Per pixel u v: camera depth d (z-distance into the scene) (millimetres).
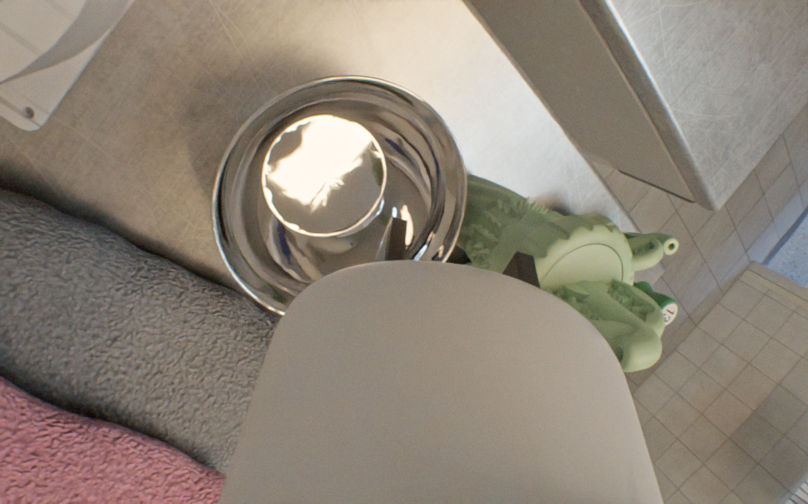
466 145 273
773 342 1913
